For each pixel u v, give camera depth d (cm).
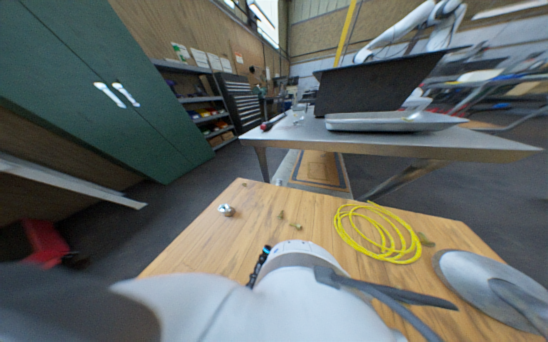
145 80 90.6
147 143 101.3
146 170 105.5
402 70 31.8
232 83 185.1
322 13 384.8
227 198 33.3
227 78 176.5
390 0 323.2
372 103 39.7
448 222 22.4
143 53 86.1
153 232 79.4
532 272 48.3
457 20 69.8
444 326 13.1
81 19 62.8
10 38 50.2
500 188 84.7
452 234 20.7
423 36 350.4
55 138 84.9
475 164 109.9
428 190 88.9
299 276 5.7
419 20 72.3
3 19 48.4
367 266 18.0
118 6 94.7
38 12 53.6
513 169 99.9
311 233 23.0
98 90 72.9
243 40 227.8
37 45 55.1
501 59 188.7
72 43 62.2
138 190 122.6
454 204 77.2
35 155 80.1
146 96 93.3
